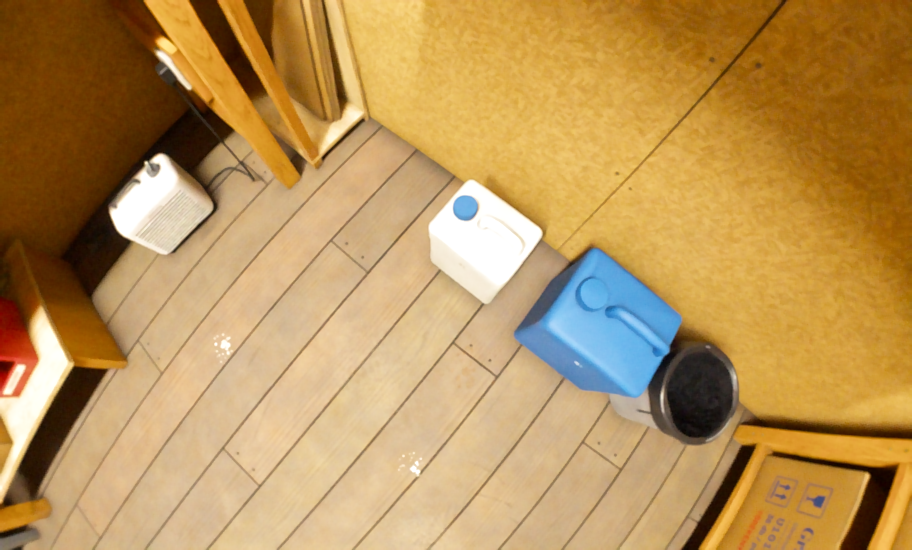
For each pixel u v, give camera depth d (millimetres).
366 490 763
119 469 719
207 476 743
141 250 904
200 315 862
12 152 570
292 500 745
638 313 622
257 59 584
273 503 739
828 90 235
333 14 680
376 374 845
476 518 753
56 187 748
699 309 679
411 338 872
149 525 683
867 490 388
